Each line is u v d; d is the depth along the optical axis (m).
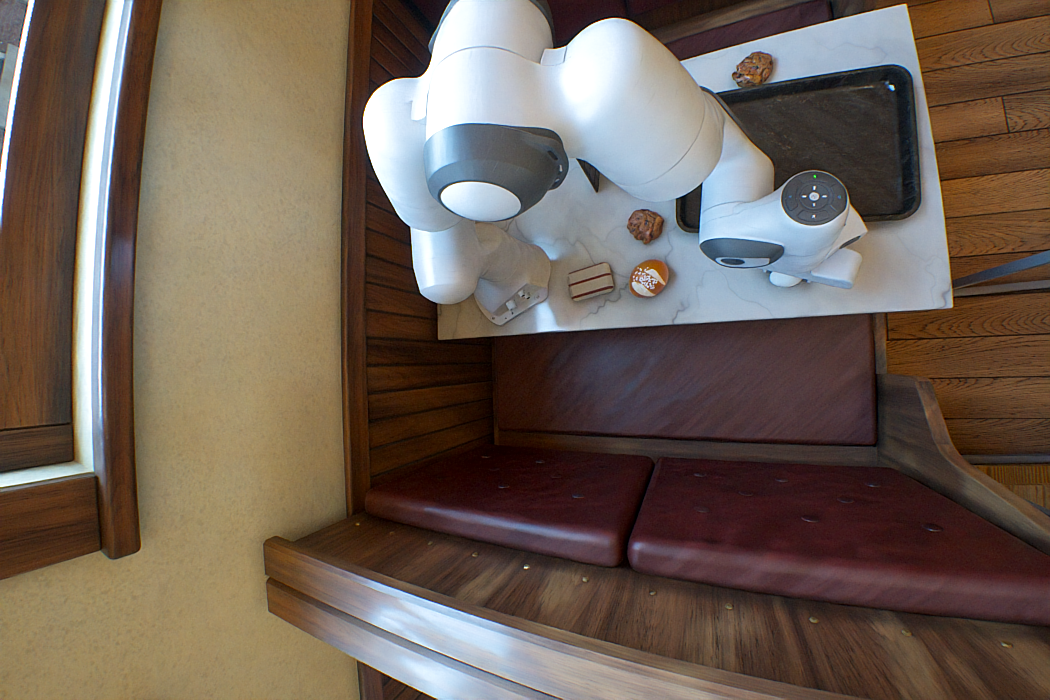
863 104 0.611
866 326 0.820
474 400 1.236
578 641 0.353
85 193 0.453
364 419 0.794
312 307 0.713
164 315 0.490
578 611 0.435
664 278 0.742
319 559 0.521
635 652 0.333
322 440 0.720
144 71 0.428
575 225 0.864
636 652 0.333
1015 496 0.447
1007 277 0.993
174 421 0.496
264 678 0.575
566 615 0.428
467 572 0.531
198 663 0.492
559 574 0.519
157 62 0.472
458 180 0.271
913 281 0.585
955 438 1.052
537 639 0.361
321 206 0.734
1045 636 0.300
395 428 0.901
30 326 0.420
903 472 0.711
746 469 0.781
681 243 0.761
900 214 0.573
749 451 0.960
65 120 0.446
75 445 0.453
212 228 0.549
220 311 0.560
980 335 1.026
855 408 0.828
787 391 0.894
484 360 1.304
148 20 0.427
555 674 0.348
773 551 0.439
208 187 0.543
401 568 0.543
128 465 0.414
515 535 0.580
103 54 0.457
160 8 0.440
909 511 0.506
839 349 0.845
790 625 0.379
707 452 1.006
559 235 0.881
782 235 0.433
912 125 0.559
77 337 0.449
